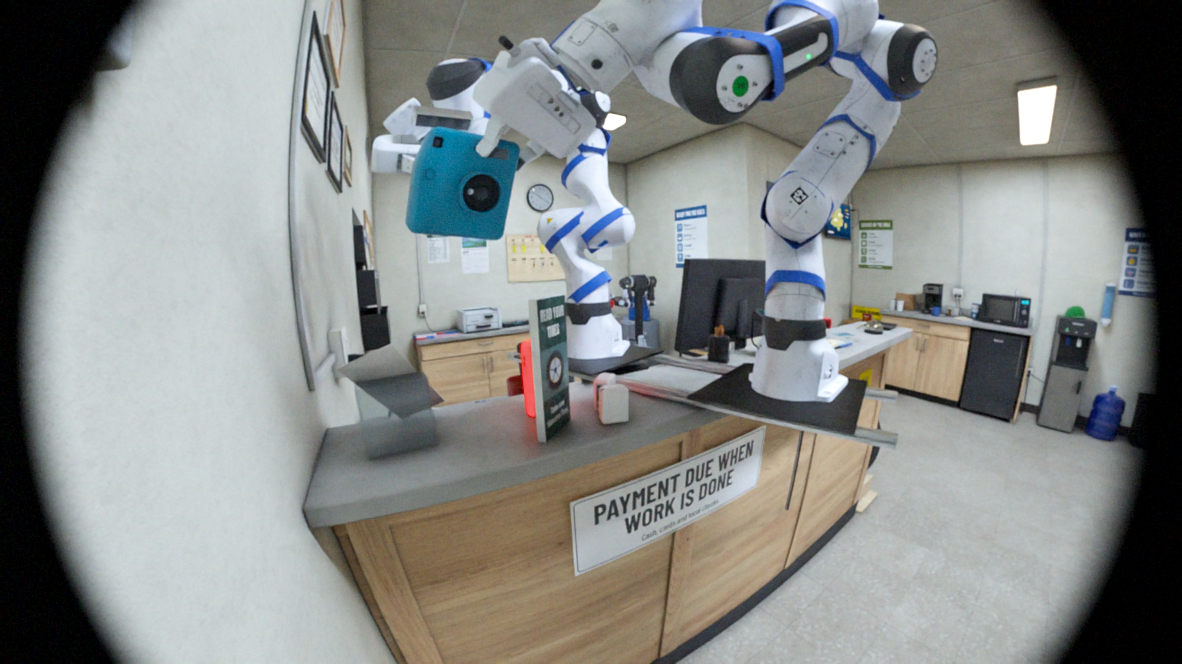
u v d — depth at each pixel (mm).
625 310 4640
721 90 313
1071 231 1818
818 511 1342
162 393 144
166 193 150
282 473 329
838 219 3647
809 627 1072
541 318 528
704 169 3255
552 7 1339
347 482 424
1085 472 1336
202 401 192
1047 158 1863
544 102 361
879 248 3723
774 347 617
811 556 1429
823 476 1283
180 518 136
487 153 381
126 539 91
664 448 781
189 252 185
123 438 105
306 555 328
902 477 1904
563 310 594
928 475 1852
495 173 415
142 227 129
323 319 700
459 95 536
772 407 578
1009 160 2181
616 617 821
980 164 2451
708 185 3253
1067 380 1823
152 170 132
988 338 2383
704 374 872
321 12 489
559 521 679
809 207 480
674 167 3597
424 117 444
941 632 848
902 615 987
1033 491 1371
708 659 1028
